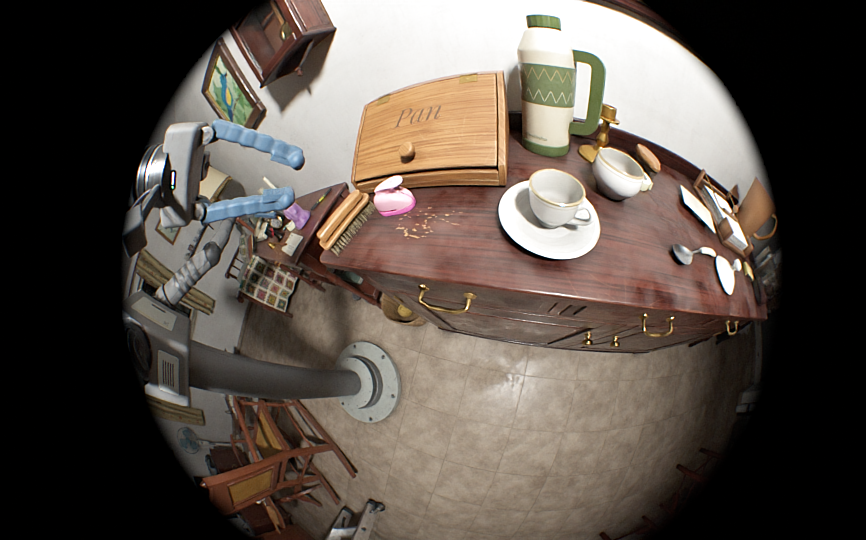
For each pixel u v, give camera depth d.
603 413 0.613
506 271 0.207
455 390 0.892
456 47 0.201
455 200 0.276
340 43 0.157
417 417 0.856
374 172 0.292
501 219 0.217
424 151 0.256
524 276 0.199
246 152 0.459
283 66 0.129
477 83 0.201
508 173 0.281
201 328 0.848
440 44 0.196
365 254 0.271
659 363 0.589
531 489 0.504
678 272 0.136
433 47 0.205
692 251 0.126
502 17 0.110
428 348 1.028
